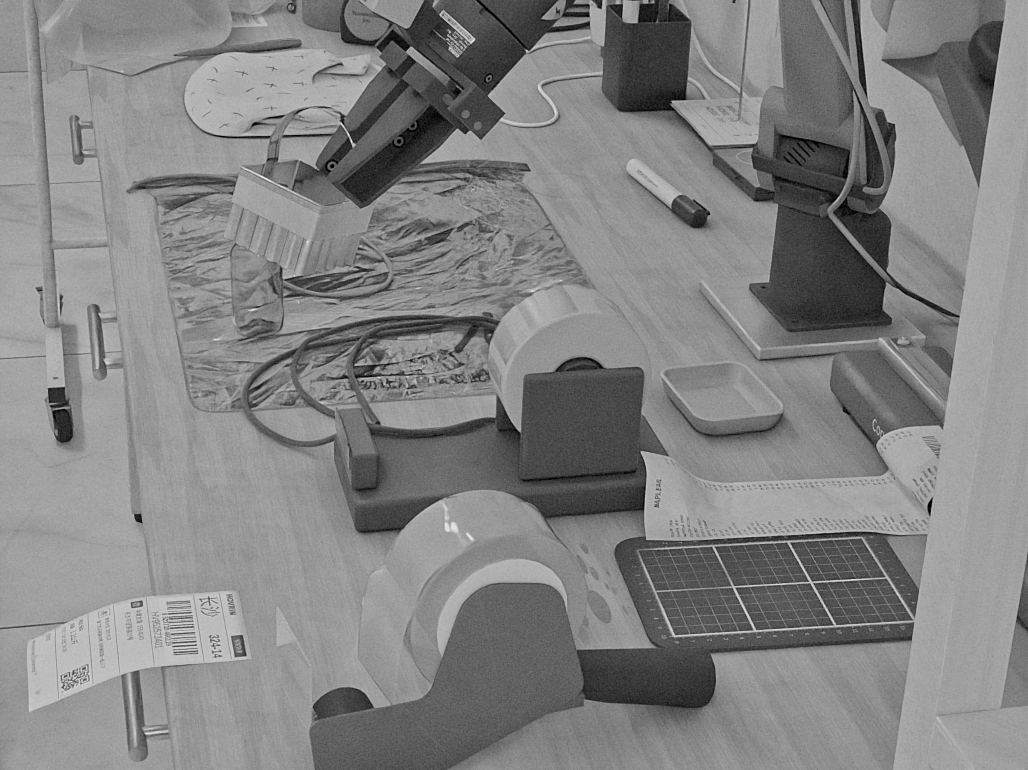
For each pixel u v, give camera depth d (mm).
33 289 3465
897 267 1723
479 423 1369
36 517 2764
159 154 1907
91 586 2610
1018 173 728
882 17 1667
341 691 1061
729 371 1495
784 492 1351
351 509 1287
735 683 1146
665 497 1309
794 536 1294
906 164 1833
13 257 3590
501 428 1362
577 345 1284
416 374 1493
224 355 1512
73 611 2555
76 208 3817
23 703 2372
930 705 835
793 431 1435
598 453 1303
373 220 1774
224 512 1299
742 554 1271
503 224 1775
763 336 1557
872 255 1554
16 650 2471
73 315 3374
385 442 1344
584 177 1896
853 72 1283
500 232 1760
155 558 1244
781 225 1569
